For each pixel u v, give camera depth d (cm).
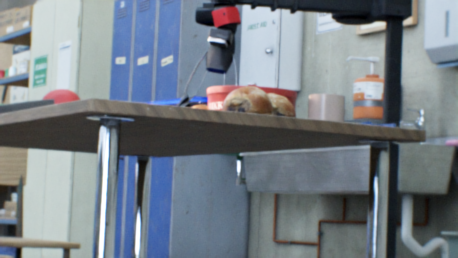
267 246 612.4
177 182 610.8
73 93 268.1
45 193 750.6
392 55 298.1
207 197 618.6
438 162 467.5
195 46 619.9
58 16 755.7
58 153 736.5
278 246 603.1
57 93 266.6
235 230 625.5
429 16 490.1
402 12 297.3
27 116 240.6
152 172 633.2
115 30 691.7
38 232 755.9
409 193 471.8
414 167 462.2
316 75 585.2
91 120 231.5
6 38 865.6
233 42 289.7
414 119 514.9
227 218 623.6
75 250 715.4
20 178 395.3
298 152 517.9
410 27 522.6
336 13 304.7
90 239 720.4
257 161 549.6
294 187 522.5
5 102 990.1
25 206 780.7
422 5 516.4
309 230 579.5
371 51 546.6
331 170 497.2
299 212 588.6
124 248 656.5
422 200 505.7
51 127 254.8
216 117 224.3
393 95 297.4
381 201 247.6
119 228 664.4
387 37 299.2
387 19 300.2
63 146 323.0
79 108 216.5
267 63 597.0
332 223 562.9
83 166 720.7
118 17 688.6
